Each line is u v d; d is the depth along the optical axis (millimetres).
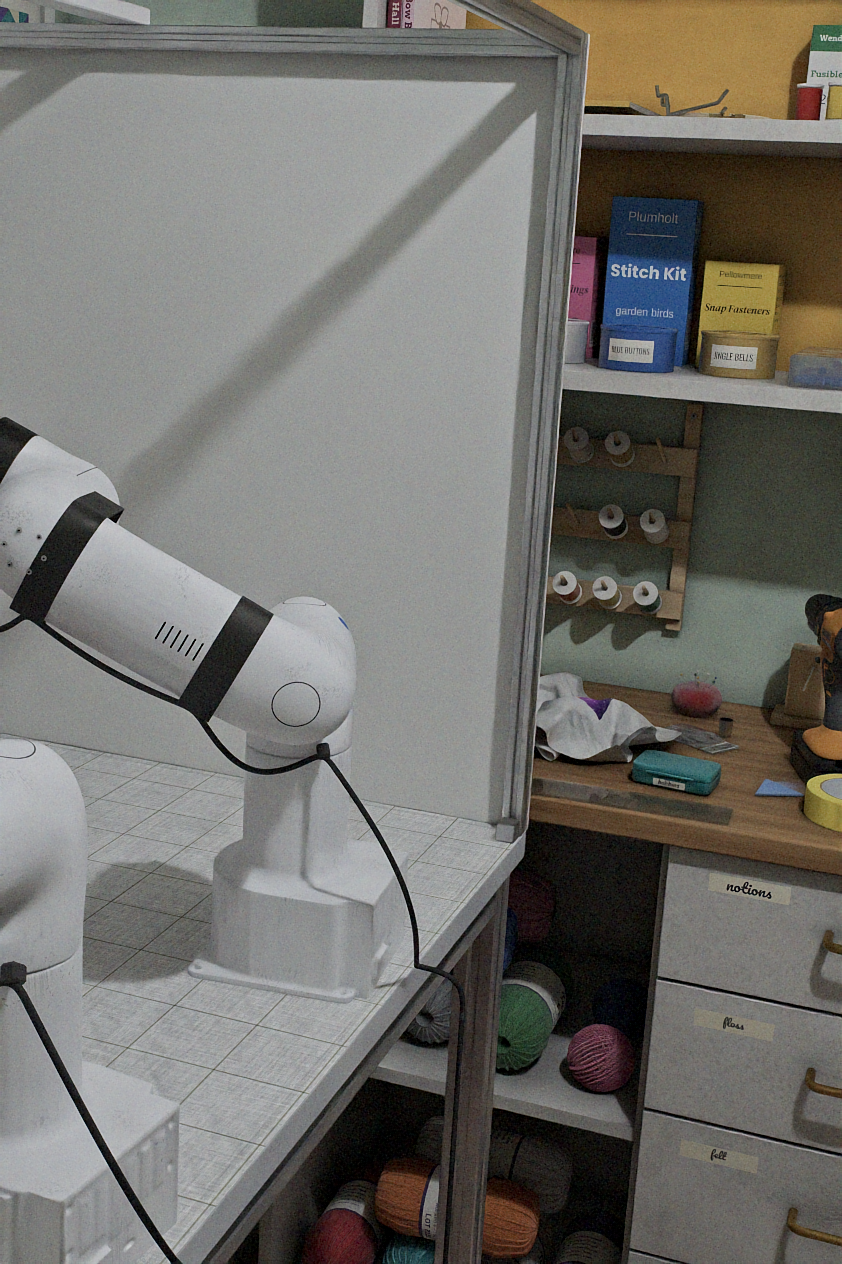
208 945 1193
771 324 1865
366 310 1422
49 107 1489
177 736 1590
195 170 1450
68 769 804
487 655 1453
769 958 1632
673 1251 1744
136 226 1484
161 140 1456
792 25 1850
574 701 1779
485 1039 1484
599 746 1788
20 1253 775
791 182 1887
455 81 1349
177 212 1466
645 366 1792
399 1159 1999
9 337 1558
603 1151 2239
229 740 1569
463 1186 1528
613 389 1752
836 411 1676
